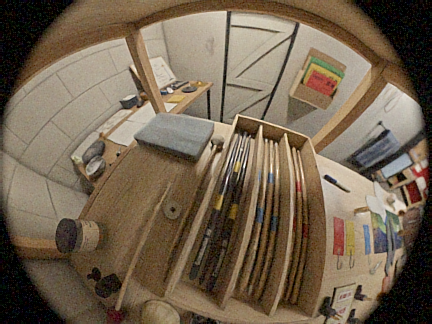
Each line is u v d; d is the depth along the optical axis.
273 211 0.182
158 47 0.665
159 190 0.218
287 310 0.072
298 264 0.126
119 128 0.483
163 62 0.772
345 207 0.191
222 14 0.416
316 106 0.688
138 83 0.699
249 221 0.146
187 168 0.250
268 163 0.254
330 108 0.688
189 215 0.181
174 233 0.172
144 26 0.120
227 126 0.342
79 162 0.339
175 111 0.563
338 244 0.142
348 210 0.185
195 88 0.745
